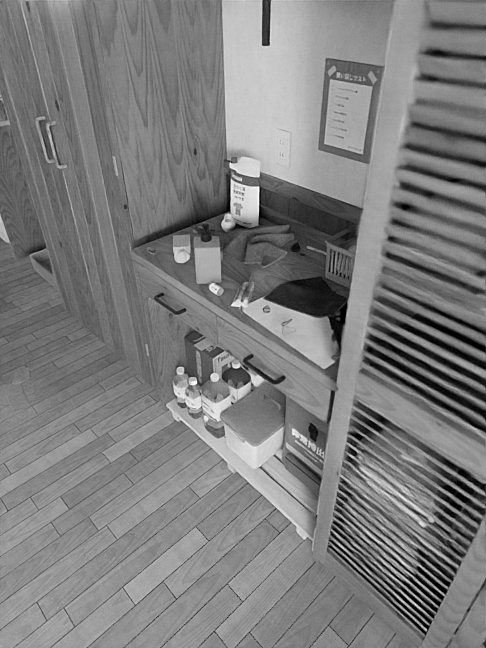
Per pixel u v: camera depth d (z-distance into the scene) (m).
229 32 1.650
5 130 2.898
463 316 0.815
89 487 1.875
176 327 1.976
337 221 1.634
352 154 1.483
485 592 1.043
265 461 1.890
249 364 1.343
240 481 1.888
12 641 1.465
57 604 1.543
